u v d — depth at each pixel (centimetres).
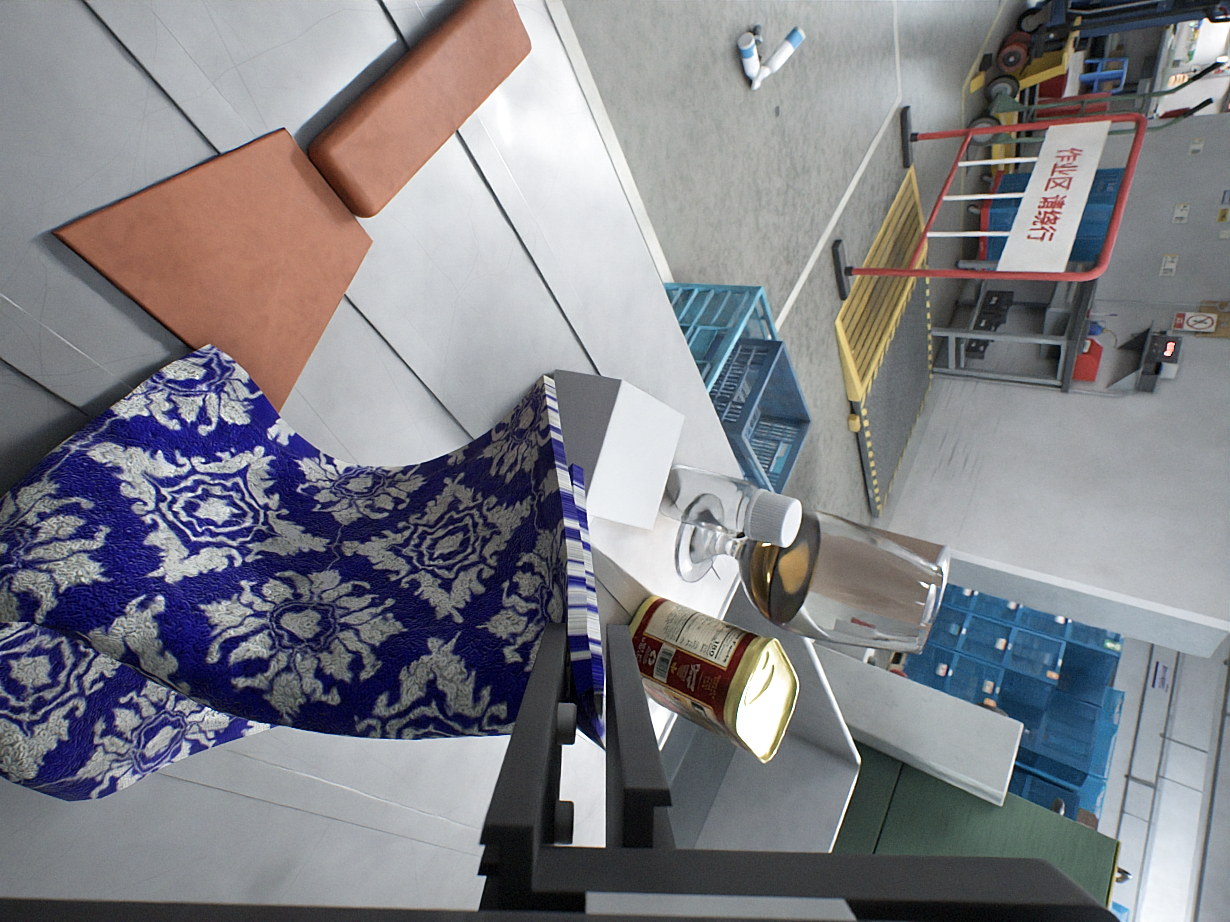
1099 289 462.9
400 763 27.4
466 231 24.6
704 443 43.1
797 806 112.7
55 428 16.1
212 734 20.0
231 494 17.3
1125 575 352.3
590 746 39.5
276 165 18.4
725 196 201.5
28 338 15.2
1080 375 423.3
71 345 15.9
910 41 303.8
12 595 12.6
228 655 13.5
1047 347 440.2
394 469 21.1
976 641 572.2
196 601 14.1
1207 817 614.5
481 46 22.0
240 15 17.4
